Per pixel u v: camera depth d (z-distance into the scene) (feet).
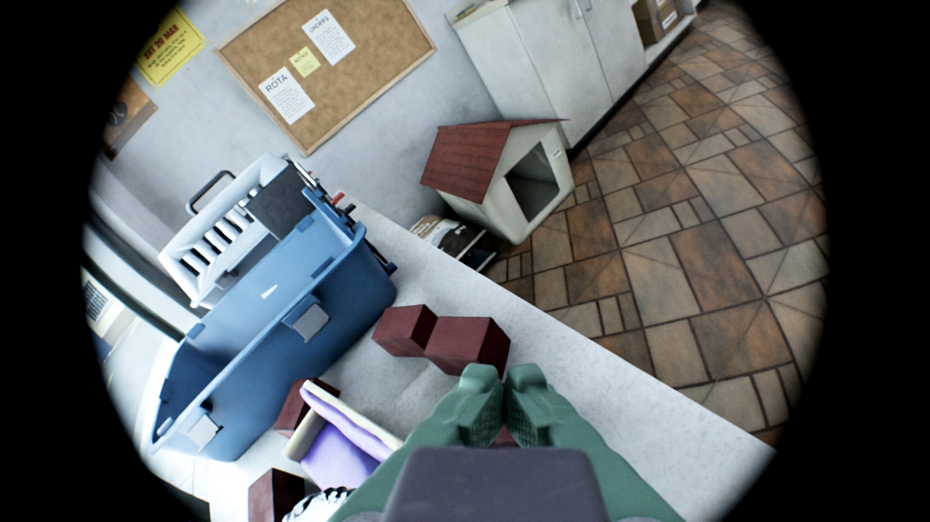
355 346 1.734
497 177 4.487
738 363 2.546
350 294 1.613
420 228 5.636
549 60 5.031
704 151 4.377
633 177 4.843
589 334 3.557
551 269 4.505
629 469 0.291
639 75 6.231
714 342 2.779
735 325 2.760
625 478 0.280
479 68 5.960
